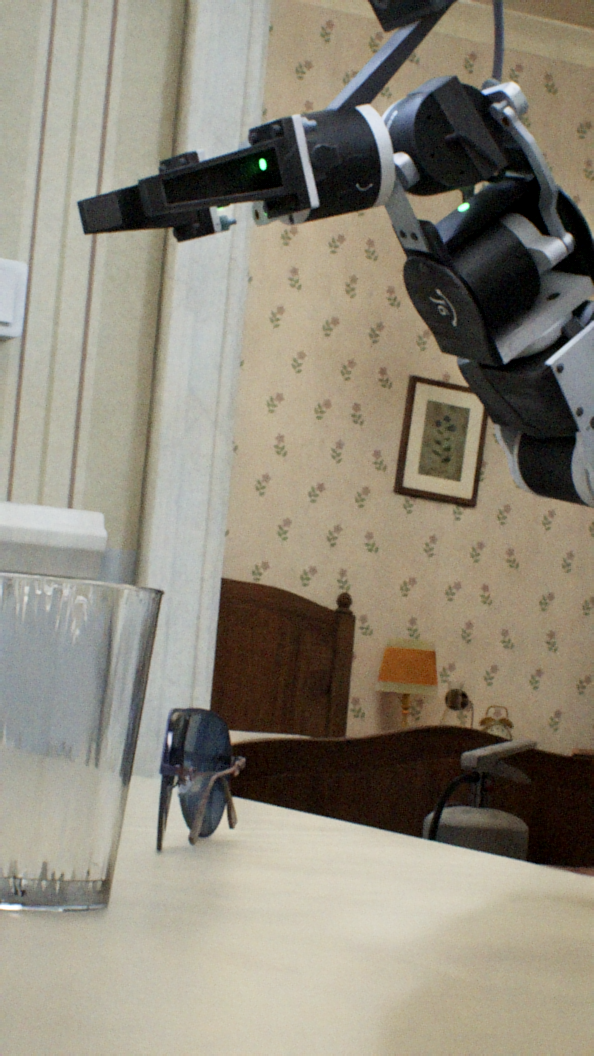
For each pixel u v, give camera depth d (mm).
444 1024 562
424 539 7476
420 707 7460
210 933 707
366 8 7396
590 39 7715
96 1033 504
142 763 2010
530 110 7681
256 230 7228
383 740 5072
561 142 7733
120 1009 541
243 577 7189
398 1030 546
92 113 2023
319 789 4998
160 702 2021
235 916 760
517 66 7661
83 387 2016
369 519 7389
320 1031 534
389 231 7438
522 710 7630
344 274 7363
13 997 546
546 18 7602
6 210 1987
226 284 2068
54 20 2009
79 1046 486
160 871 896
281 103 7274
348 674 7246
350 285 7372
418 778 5106
